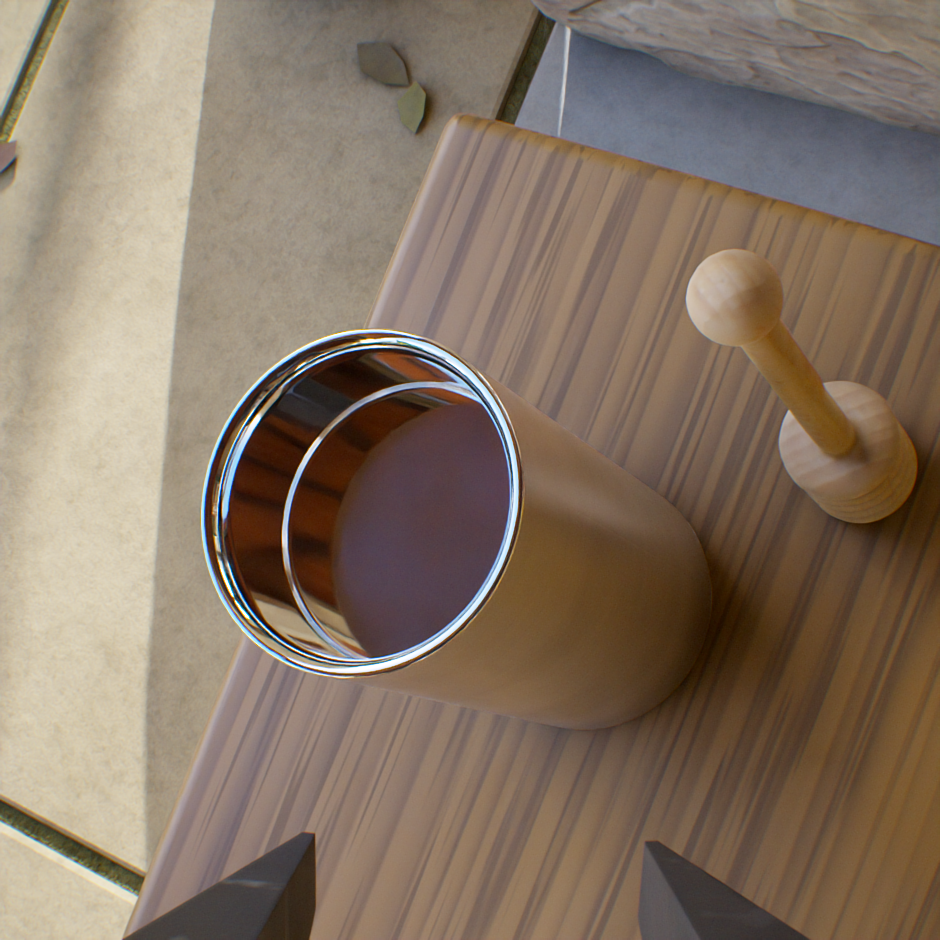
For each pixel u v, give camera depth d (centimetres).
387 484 26.6
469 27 125.2
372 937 34.1
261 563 26.1
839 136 113.6
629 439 34.1
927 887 30.5
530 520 23.8
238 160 130.3
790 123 115.0
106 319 131.9
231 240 129.1
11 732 128.3
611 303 34.8
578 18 116.3
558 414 34.7
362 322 123.8
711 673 32.6
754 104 116.2
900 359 32.4
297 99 129.4
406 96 125.6
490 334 35.6
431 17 126.5
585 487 26.3
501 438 24.0
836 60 105.4
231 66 132.1
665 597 30.0
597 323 34.8
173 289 130.2
